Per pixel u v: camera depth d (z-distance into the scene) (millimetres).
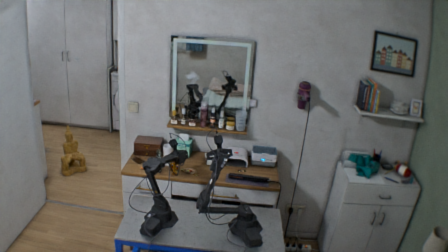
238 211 2159
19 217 3010
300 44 2485
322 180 2851
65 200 3566
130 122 2968
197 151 2936
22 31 2795
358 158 2568
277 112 2711
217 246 2078
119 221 3296
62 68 4951
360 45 2391
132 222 2275
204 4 2508
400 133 2566
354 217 2494
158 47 2690
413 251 2248
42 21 4735
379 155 2604
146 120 2935
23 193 3066
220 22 2537
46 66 4983
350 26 2356
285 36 2486
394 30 2284
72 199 3589
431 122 2252
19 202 3003
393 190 2352
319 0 2336
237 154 2707
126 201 2700
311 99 2621
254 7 2450
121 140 3049
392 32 2294
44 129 5192
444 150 2006
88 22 4632
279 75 2602
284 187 2938
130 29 2675
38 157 3364
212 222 2293
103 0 4485
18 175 2969
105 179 3974
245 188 2474
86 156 4459
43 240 2978
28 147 3107
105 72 4860
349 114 2603
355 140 2669
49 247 2902
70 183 3867
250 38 2541
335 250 2635
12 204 2890
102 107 5066
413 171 2512
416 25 2218
